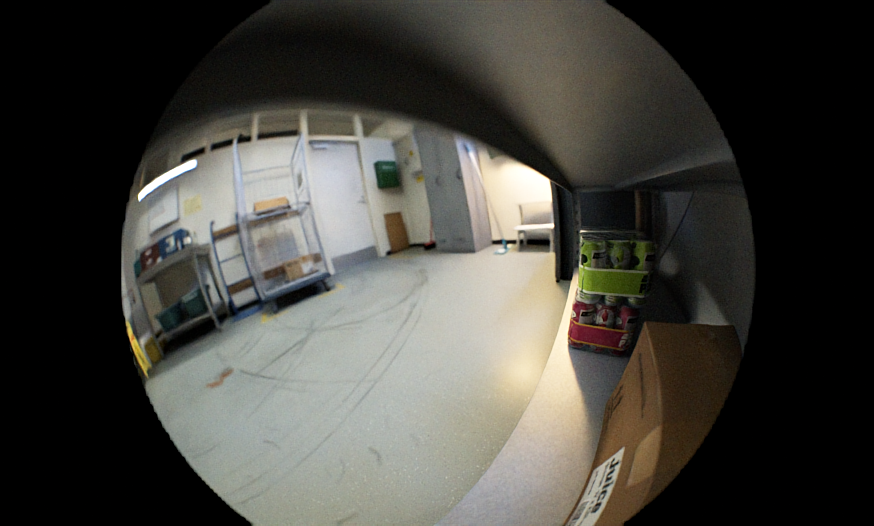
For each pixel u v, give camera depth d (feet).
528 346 1.928
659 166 0.485
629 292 0.791
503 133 0.330
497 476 0.516
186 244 2.526
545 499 0.320
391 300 3.999
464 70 0.165
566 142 0.460
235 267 4.797
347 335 2.832
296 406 1.400
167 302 2.159
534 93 0.215
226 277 4.505
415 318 3.084
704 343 0.188
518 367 1.675
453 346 2.233
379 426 1.255
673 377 0.214
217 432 0.618
